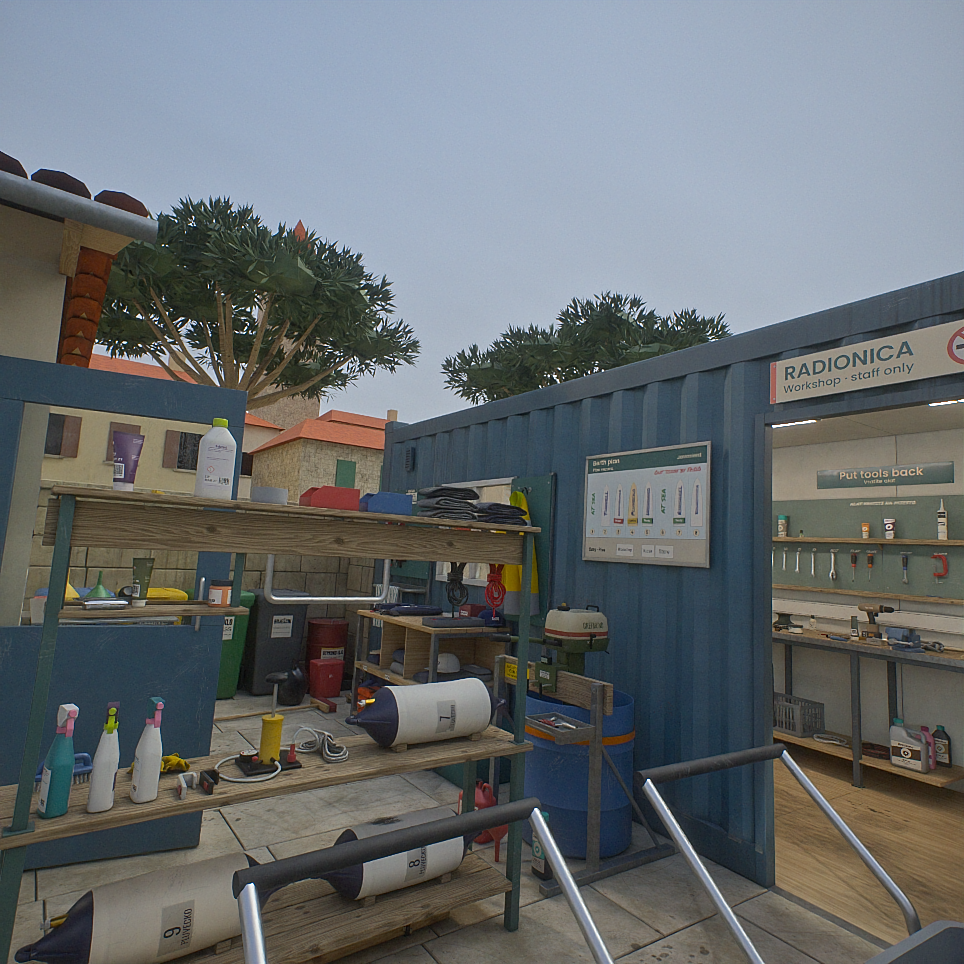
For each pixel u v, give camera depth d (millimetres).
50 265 2913
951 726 4264
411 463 5784
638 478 3556
